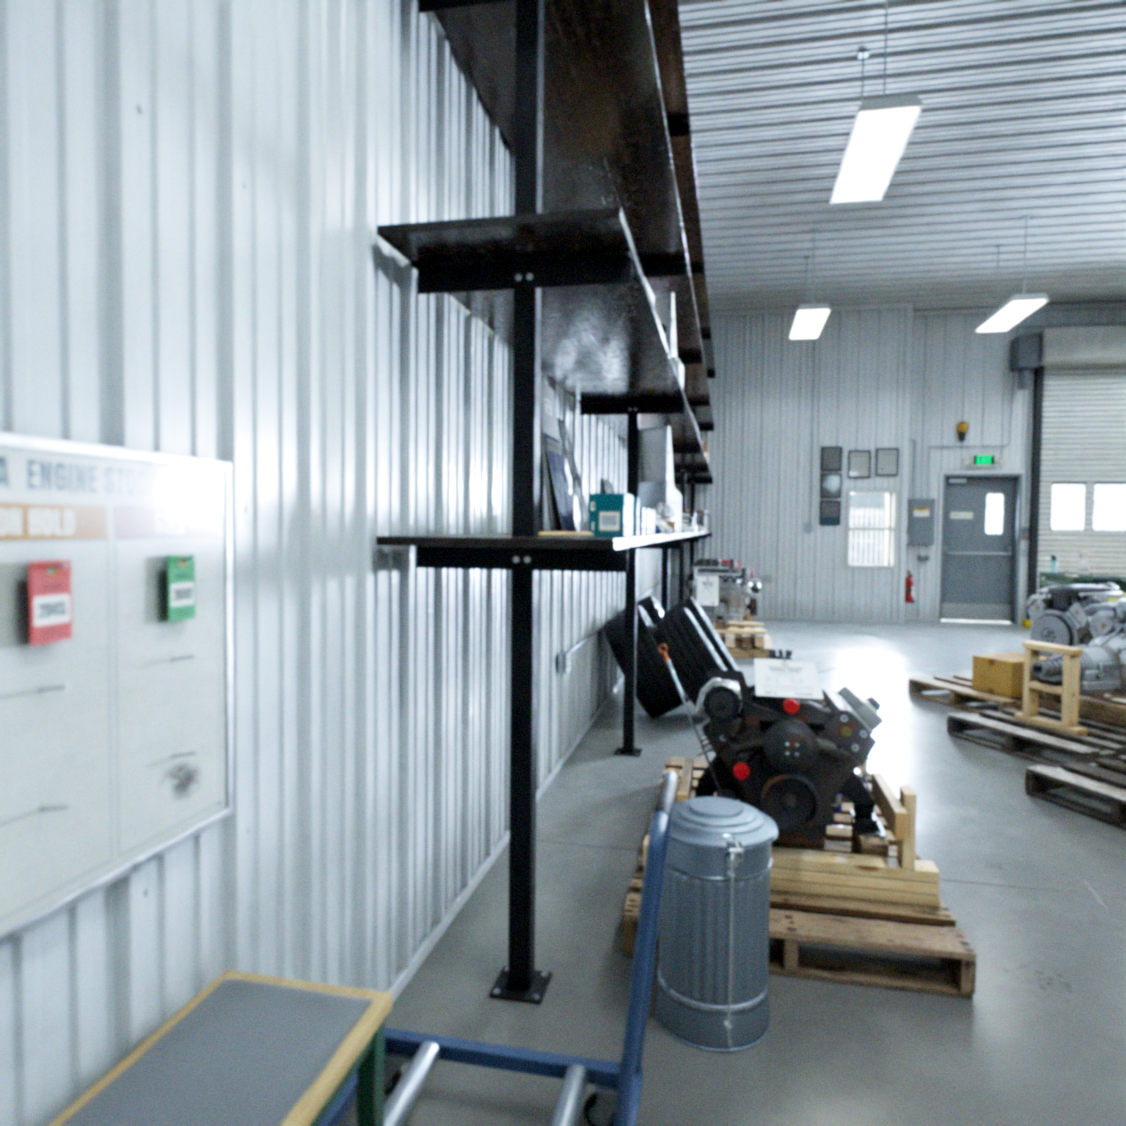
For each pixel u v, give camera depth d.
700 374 7.584
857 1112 1.775
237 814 1.452
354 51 1.880
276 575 1.598
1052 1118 1.763
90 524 1.082
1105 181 7.130
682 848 2.004
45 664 1.016
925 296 10.652
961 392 11.277
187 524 1.275
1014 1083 1.874
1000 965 2.383
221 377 1.412
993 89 5.648
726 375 11.491
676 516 4.682
